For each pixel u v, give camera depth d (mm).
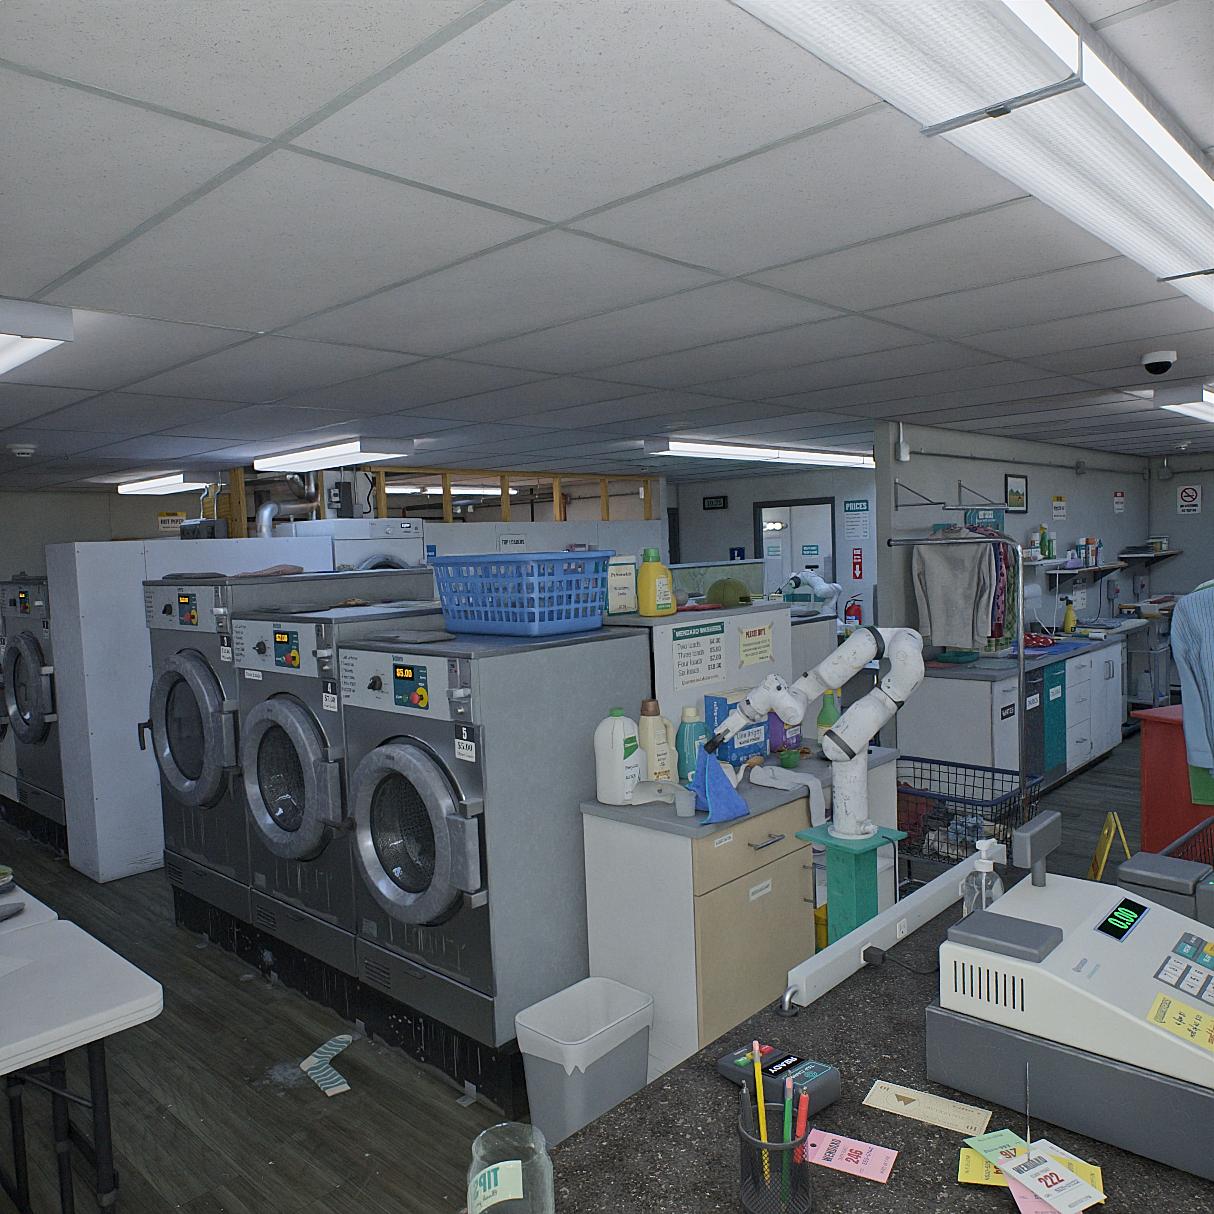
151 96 1348
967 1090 1327
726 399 4479
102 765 5128
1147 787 3936
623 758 2930
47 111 1378
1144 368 4054
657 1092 1370
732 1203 1135
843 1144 1233
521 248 2098
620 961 2949
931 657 6031
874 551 9163
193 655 4049
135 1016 1877
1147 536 9570
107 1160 1990
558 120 1473
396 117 1443
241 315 2578
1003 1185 1127
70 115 1394
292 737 3385
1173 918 1458
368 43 1230
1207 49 1334
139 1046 3394
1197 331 3299
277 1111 2963
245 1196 2574
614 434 5728
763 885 2951
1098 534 8450
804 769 3318
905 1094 1339
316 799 3320
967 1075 1325
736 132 1543
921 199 1891
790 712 2675
